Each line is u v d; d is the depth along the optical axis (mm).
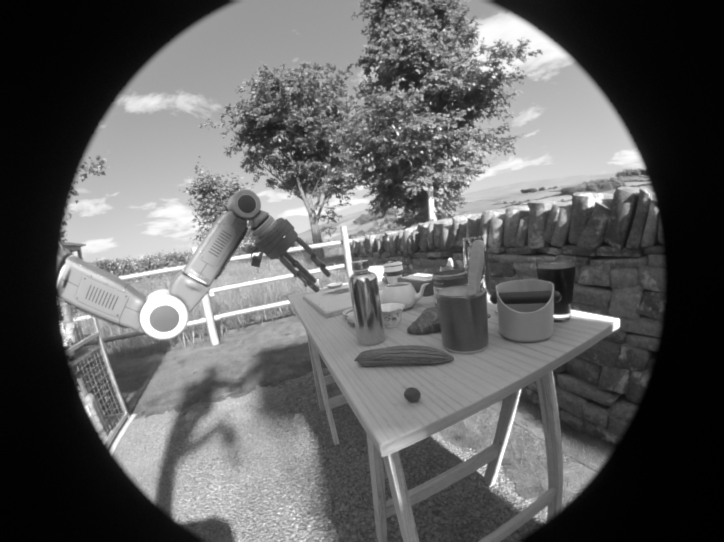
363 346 642
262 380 2170
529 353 477
